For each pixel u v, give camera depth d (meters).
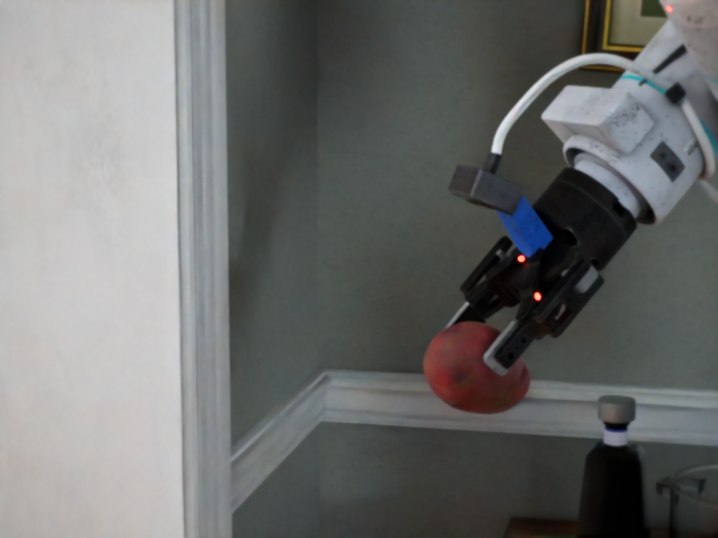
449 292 1.827
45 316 1.403
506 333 1.148
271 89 1.635
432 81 1.792
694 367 1.775
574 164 1.247
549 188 1.200
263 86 1.606
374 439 1.878
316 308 1.860
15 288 1.405
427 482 1.871
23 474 1.434
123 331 1.388
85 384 1.405
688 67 1.182
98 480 1.417
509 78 1.771
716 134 1.191
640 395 1.774
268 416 1.656
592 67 1.721
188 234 1.365
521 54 1.763
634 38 1.717
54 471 1.426
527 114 1.773
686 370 1.777
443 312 1.833
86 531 1.428
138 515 1.413
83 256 1.385
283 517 1.747
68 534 1.433
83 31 1.351
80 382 1.405
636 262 1.771
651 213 1.231
